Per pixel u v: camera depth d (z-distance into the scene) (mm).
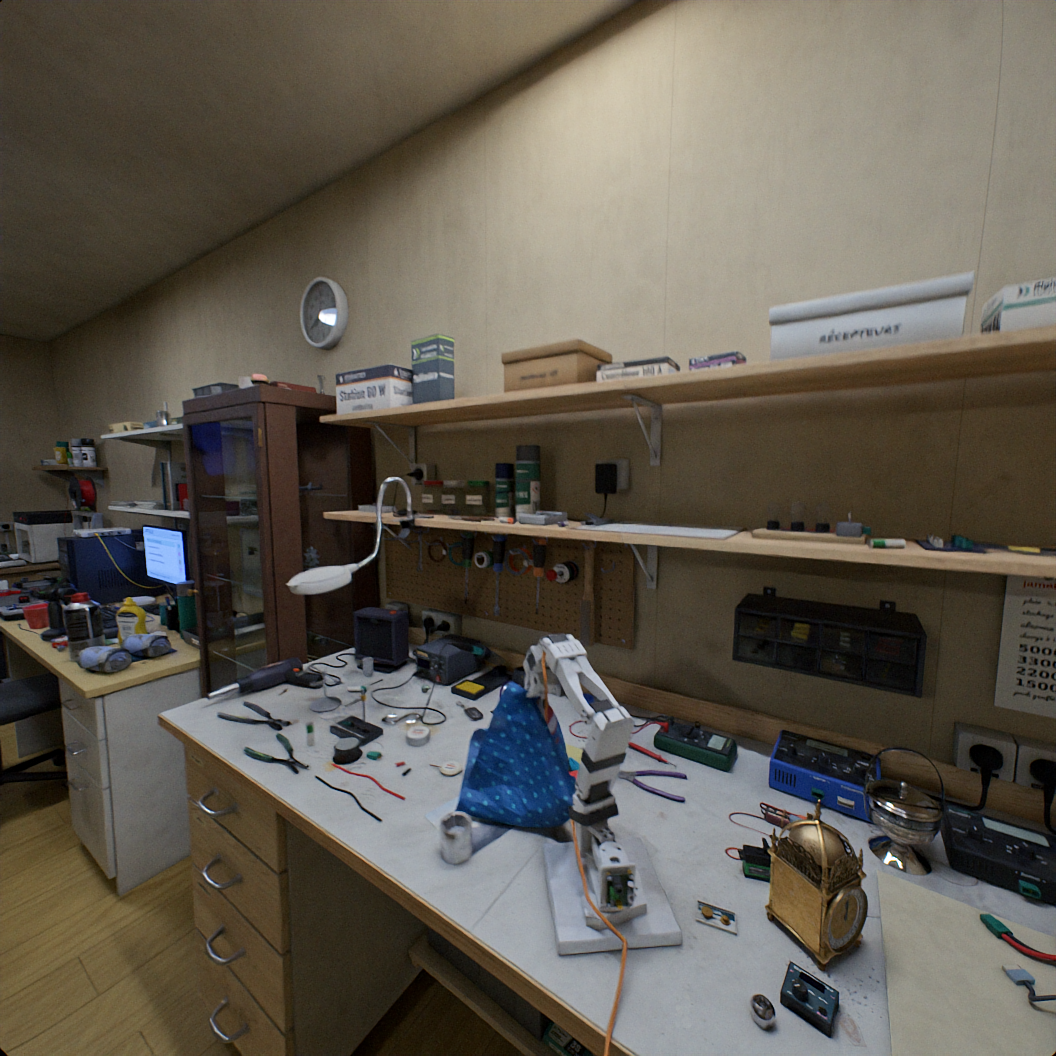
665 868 696
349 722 1081
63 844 1849
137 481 3030
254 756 964
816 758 873
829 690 971
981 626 835
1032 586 788
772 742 1017
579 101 1163
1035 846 697
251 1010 1049
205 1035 1220
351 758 954
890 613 874
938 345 648
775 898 609
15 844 1853
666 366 927
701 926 608
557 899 625
